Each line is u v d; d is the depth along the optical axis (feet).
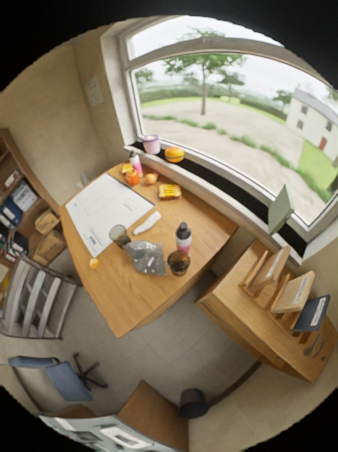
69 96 1.953
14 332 2.945
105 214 2.390
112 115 2.408
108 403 2.082
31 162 2.681
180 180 2.523
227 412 1.239
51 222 4.234
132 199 2.507
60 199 4.725
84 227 2.294
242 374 2.616
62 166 3.889
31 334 3.236
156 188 2.620
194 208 2.301
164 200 2.424
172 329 3.779
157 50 0.637
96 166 5.090
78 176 4.756
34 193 3.326
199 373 2.907
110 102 2.008
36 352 2.761
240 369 2.747
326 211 0.906
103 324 3.898
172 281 1.750
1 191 1.912
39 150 2.665
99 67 0.998
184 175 2.179
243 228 2.023
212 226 2.104
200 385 2.639
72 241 2.184
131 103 2.133
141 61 0.928
